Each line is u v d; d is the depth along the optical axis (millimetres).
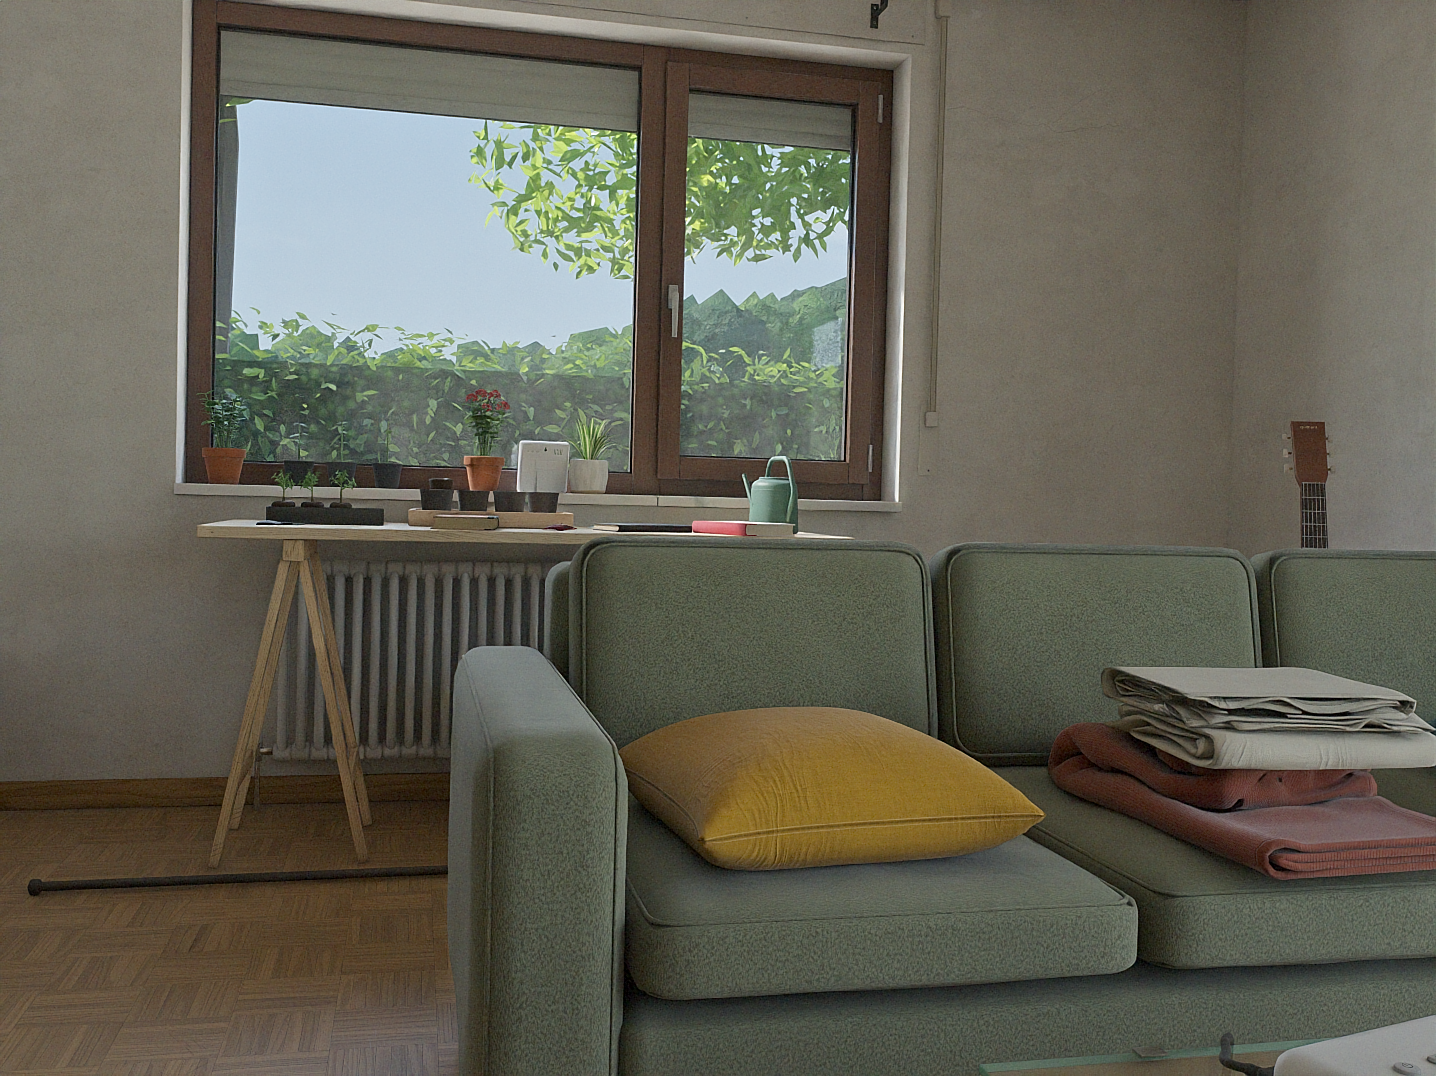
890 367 4021
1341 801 1726
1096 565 2175
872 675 2057
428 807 3568
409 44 3742
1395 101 3503
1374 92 3581
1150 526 4125
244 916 2627
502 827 1340
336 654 3317
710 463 3927
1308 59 3851
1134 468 4107
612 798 1368
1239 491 4132
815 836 1489
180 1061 1960
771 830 1469
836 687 2035
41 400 3408
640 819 1738
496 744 1376
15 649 3413
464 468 3814
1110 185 4058
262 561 3541
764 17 3790
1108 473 4088
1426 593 2294
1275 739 1651
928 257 3934
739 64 3930
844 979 1410
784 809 1481
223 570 3520
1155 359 4111
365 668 3610
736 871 1511
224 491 3467
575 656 1988
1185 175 4113
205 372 3626
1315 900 1537
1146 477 4117
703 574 2016
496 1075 1347
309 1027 2096
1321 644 2237
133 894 2748
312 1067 1952
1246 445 4102
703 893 1446
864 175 4004
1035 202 4004
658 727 1968
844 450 4053
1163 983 1555
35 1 3375
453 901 1829
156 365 3467
